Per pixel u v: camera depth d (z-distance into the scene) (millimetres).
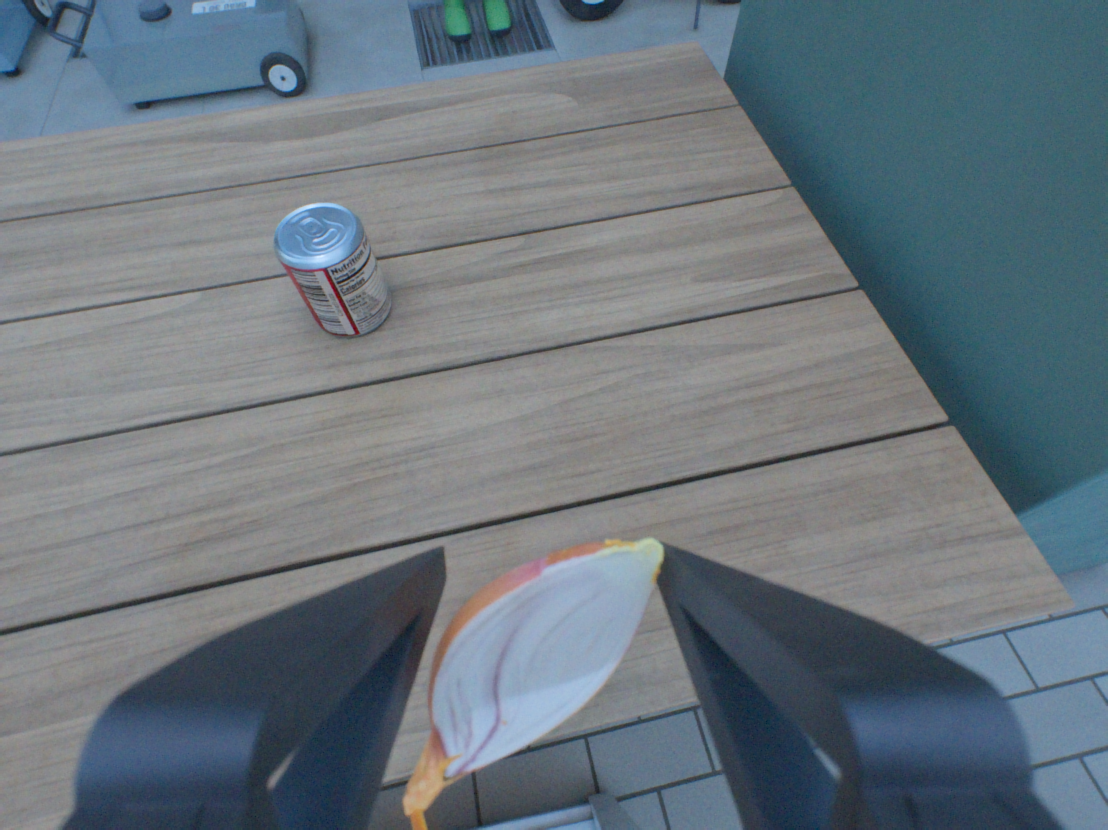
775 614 91
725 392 447
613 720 337
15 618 375
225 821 62
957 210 436
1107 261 343
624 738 989
